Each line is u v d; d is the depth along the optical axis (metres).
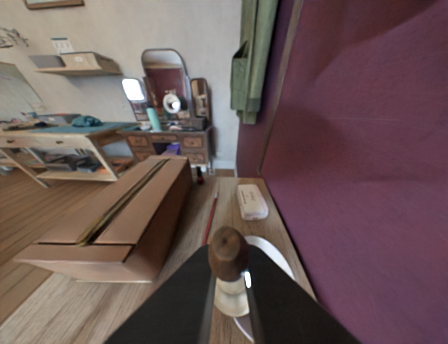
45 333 0.118
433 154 0.072
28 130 1.007
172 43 1.007
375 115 0.103
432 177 0.072
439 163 0.069
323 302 0.149
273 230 0.225
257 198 0.259
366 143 0.110
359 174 0.115
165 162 0.279
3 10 0.914
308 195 0.187
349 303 0.118
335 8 0.143
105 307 0.136
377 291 0.096
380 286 0.095
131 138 1.139
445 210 0.067
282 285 0.052
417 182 0.078
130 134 1.115
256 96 0.324
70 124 1.278
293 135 0.236
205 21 0.920
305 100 0.201
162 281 0.158
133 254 0.115
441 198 0.068
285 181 0.262
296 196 0.219
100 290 0.149
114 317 0.130
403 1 0.084
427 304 0.071
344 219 0.128
